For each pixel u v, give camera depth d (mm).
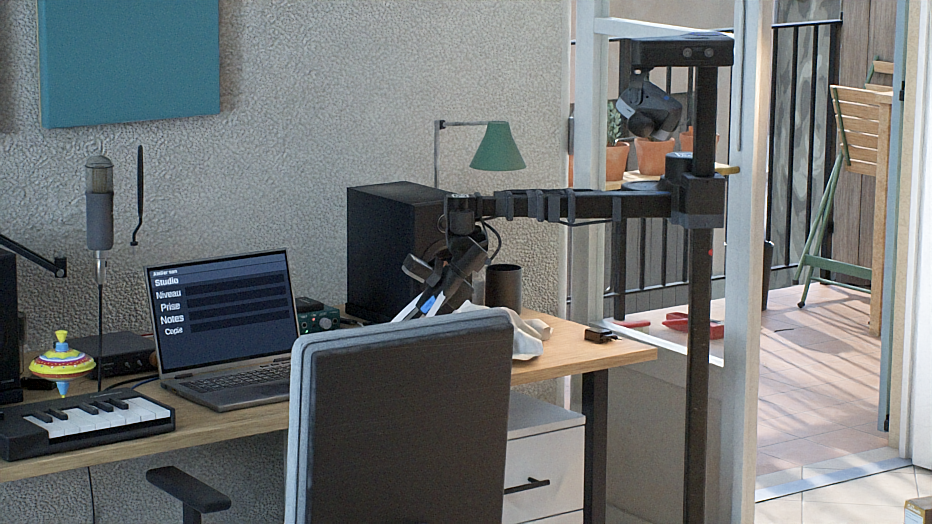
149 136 4636
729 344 4931
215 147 4734
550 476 4531
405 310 4215
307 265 4924
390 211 4648
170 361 4225
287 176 4854
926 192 6105
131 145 4614
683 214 4191
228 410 4055
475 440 3837
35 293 4541
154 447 3880
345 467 3699
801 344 7662
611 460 5375
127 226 4640
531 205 4206
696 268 4223
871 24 8268
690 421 4284
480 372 3804
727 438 4972
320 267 4946
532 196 4207
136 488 4760
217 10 4640
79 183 4558
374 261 4719
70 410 3912
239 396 4109
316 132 4880
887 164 7658
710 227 4190
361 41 4910
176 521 4833
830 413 6807
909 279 6244
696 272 4225
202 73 4645
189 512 3861
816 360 7446
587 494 4618
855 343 7682
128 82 4546
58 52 4442
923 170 6175
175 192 4695
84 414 3887
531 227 5286
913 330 6270
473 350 3784
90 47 4482
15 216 4486
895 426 6440
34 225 4514
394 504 3776
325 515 3702
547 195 4214
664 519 5223
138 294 4683
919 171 6175
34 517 4626
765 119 4810
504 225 5237
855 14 8327
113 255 4632
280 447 4963
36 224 4516
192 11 4605
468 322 3801
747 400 4890
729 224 4887
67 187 4544
